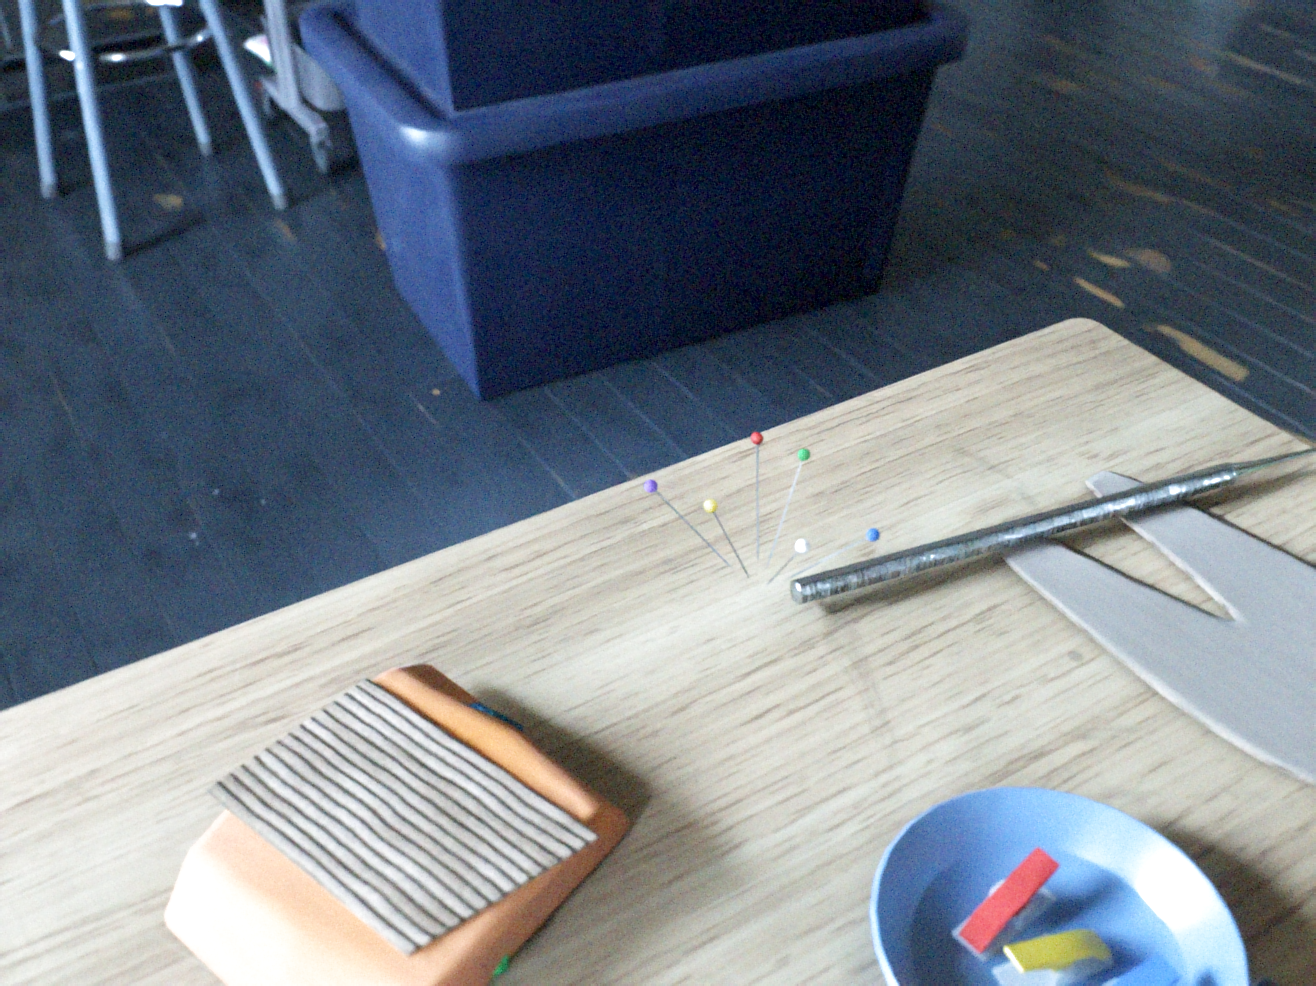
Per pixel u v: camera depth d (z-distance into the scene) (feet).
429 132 4.954
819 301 6.642
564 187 5.463
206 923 1.026
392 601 1.356
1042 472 1.532
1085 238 7.297
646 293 6.057
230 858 1.035
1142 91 8.983
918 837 1.069
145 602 4.963
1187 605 1.340
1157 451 1.565
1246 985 0.959
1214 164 8.060
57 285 6.846
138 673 1.275
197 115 7.924
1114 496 1.438
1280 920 1.065
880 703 1.248
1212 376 6.206
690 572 1.393
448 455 5.697
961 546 1.375
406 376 6.184
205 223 7.404
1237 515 1.471
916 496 1.496
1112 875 1.074
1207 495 1.499
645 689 1.261
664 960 1.034
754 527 1.452
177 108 8.696
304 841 1.040
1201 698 1.240
